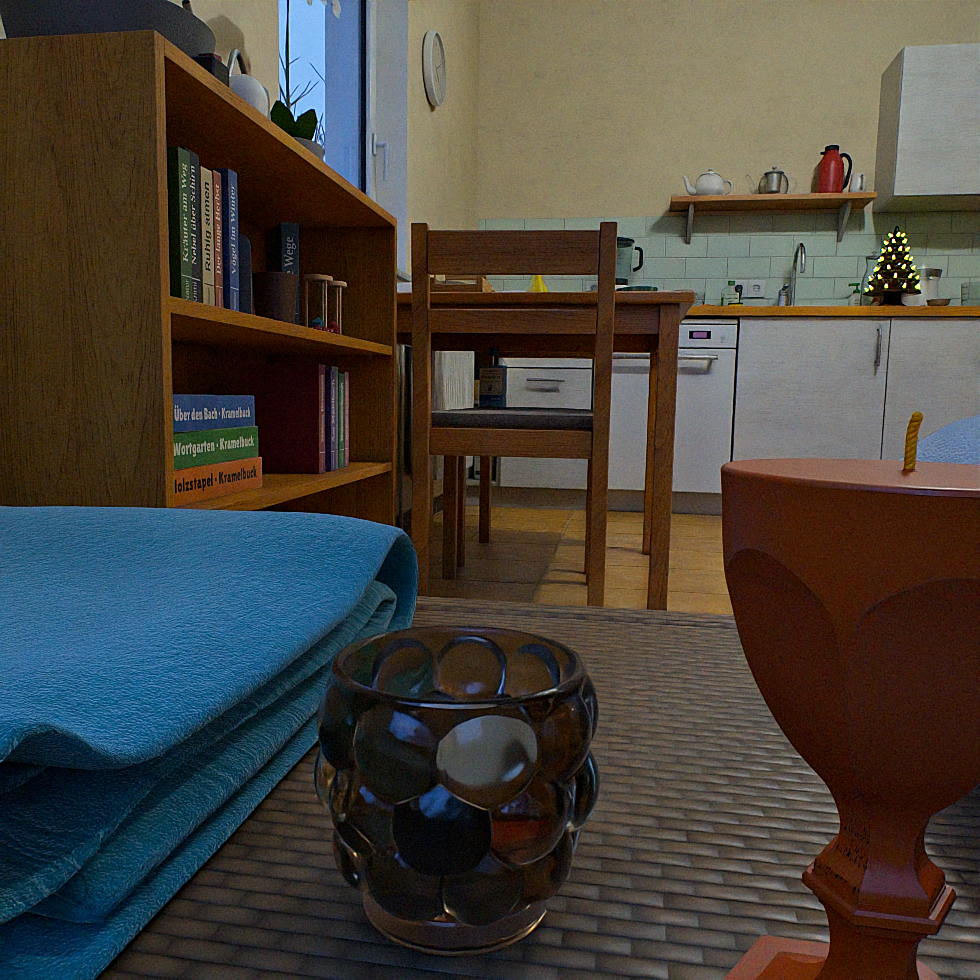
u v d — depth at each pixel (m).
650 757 0.400
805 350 3.502
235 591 0.445
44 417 0.910
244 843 0.317
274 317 1.345
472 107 4.063
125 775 0.287
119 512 0.573
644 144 4.086
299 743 0.394
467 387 3.505
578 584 2.269
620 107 4.086
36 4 0.909
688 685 0.502
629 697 0.480
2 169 0.887
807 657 0.193
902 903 0.204
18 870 0.239
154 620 0.399
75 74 0.862
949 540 0.166
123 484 0.903
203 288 1.058
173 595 0.445
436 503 3.580
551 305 1.940
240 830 0.326
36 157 0.879
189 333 1.207
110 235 0.874
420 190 3.148
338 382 1.565
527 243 1.730
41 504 0.923
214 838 0.310
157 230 0.865
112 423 0.898
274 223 1.700
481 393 2.536
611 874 0.300
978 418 0.531
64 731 0.231
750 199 3.828
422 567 1.861
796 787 0.371
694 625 0.642
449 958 0.254
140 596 0.448
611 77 4.078
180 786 0.313
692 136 4.045
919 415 0.203
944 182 3.588
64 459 0.912
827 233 3.986
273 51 1.850
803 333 3.496
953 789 0.192
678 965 0.253
